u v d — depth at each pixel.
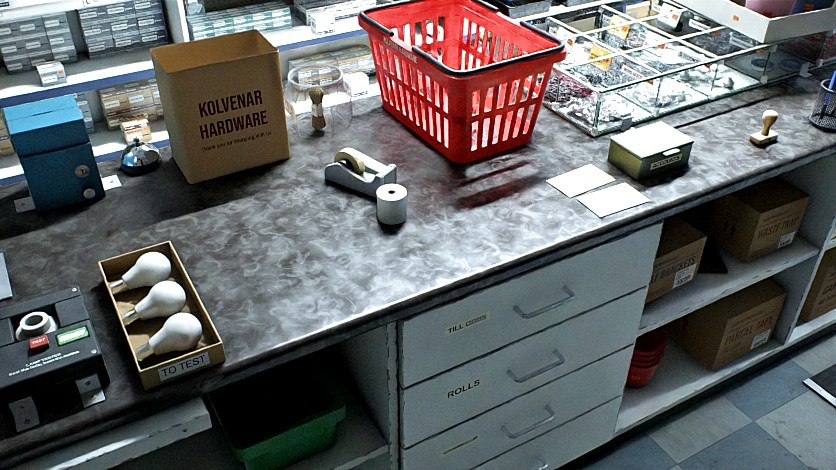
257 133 1.609
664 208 1.538
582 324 1.613
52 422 1.082
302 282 1.335
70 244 1.423
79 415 1.093
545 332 1.558
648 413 2.050
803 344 2.416
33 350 1.104
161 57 1.561
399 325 1.335
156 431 1.120
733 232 2.002
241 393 1.622
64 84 2.914
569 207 1.528
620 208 1.521
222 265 1.373
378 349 1.403
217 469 1.471
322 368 1.510
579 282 1.526
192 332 1.165
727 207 1.996
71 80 2.943
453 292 1.339
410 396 1.440
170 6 3.086
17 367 1.084
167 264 1.303
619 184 1.598
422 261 1.385
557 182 1.600
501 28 1.770
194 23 3.187
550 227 1.472
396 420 1.485
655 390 2.117
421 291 1.317
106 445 1.100
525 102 1.649
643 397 2.096
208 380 1.159
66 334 1.137
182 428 1.140
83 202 1.538
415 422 1.493
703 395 2.232
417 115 1.841
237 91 1.536
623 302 1.650
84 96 3.163
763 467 2.054
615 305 1.640
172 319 1.167
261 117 1.594
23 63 2.986
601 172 1.633
